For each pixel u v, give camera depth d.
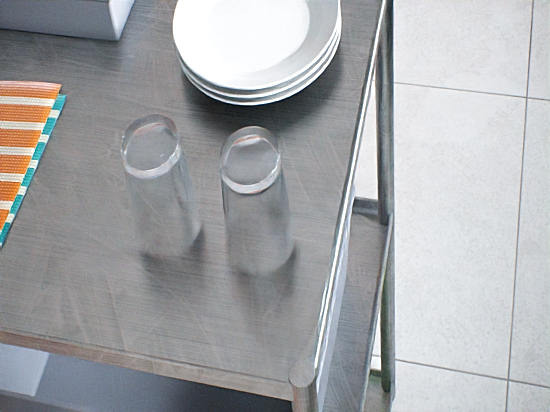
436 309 1.870
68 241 0.955
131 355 0.851
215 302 0.895
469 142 2.095
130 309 0.901
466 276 1.904
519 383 1.762
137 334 0.885
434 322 1.854
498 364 1.789
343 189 0.952
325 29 1.030
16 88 1.075
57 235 0.961
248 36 1.051
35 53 1.116
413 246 1.958
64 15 1.106
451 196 2.018
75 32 1.118
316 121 1.007
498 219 1.972
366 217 1.374
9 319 0.910
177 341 0.876
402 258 1.945
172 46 1.096
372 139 2.131
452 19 2.314
